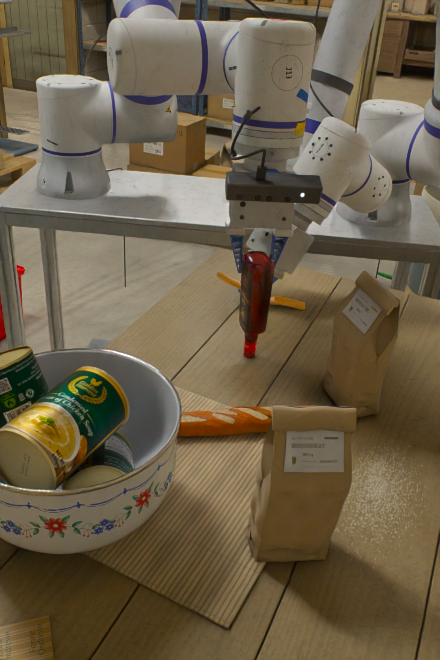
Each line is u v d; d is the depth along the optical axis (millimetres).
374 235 1609
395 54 8480
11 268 1729
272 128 840
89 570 681
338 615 652
